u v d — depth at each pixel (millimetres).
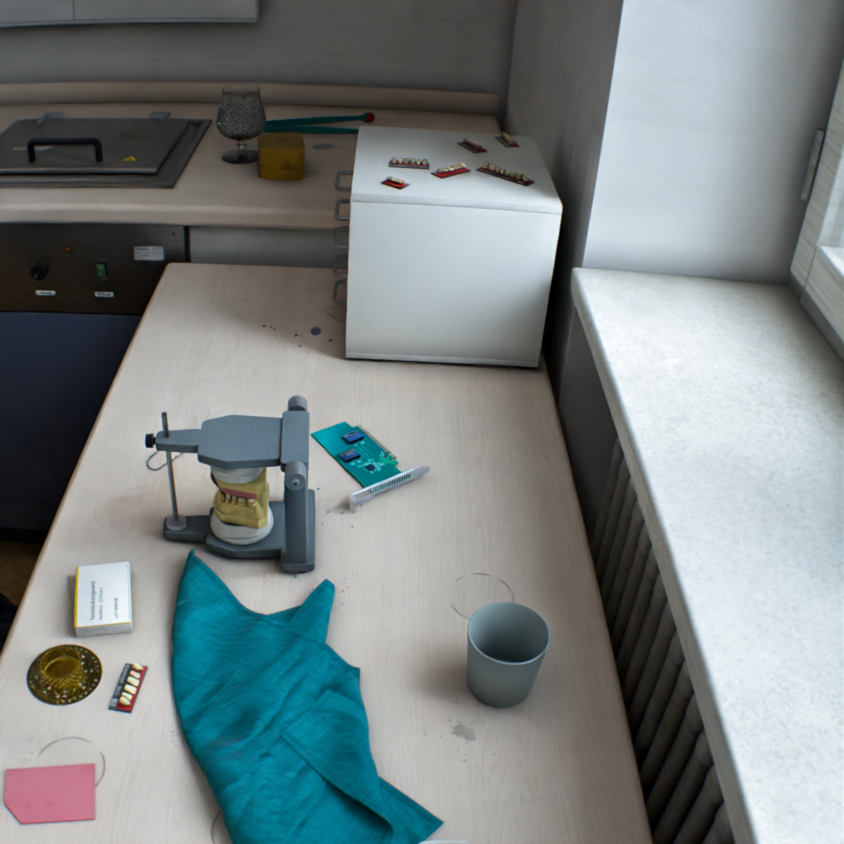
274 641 919
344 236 1627
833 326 1112
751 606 763
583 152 1292
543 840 763
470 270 1293
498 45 2049
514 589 1017
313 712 849
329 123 1987
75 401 1818
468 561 1049
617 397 1022
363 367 1366
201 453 948
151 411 1240
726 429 980
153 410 1243
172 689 870
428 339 1356
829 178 1119
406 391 1322
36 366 1767
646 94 1141
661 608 1068
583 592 1019
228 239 1624
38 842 716
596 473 1501
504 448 1228
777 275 1294
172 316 1453
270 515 1044
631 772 826
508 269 1293
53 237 1608
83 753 797
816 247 1164
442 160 1352
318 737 831
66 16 1913
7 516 1995
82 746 803
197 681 876
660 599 1055
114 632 918
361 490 1110
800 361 1116
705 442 957
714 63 1114
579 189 1315
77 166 1644
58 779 769
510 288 1310
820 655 719
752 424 992
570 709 885
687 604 764
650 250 1272
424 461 1194
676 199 1227
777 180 1208
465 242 1268
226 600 960
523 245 1271
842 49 1097
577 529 1105
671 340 1131
